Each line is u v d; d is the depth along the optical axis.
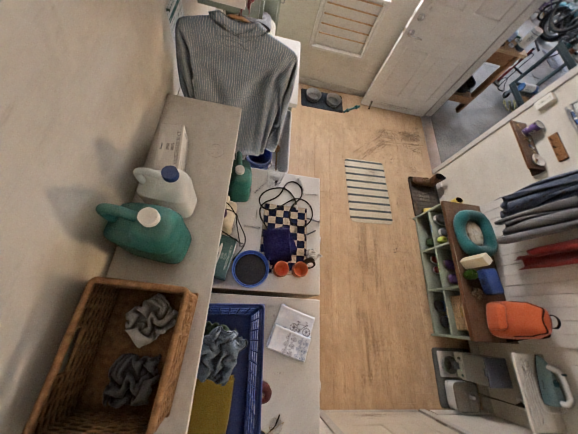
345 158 2.875
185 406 0.641
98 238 0.656
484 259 1.911
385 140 3.120
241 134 1.375
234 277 1.168
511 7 2.224
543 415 1.617
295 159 2.722
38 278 0.479
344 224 2.540
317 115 3.041
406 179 2.945
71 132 0.515
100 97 0.592
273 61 0.956
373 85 2.999
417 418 1.869
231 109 1.038
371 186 2.788
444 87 2.980
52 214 0.492
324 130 2.972
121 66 0.662
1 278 0.406
